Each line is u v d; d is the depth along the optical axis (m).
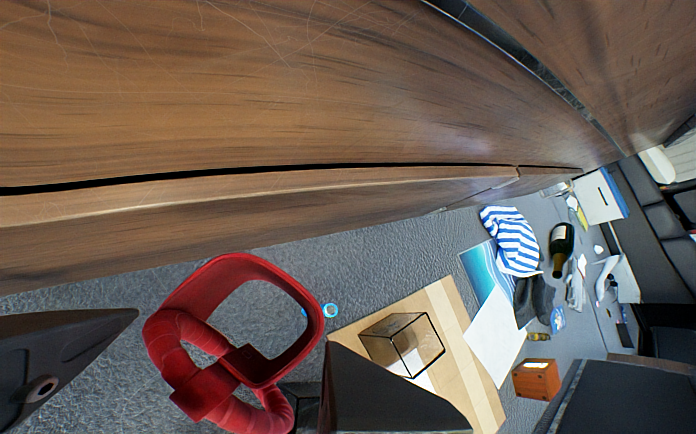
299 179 0.172
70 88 0.060
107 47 0.054
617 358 0.870
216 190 0.143
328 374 0.065
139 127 0.088
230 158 0.137
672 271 1.230
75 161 0.091
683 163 1.367
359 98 0.116
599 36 0.098
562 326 0.706
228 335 0.313
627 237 1.388
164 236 0.177
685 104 0.267
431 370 0.433
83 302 0.245
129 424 0.223
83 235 0.126
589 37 0.097
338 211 0.263
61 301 0.235
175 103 0.084
